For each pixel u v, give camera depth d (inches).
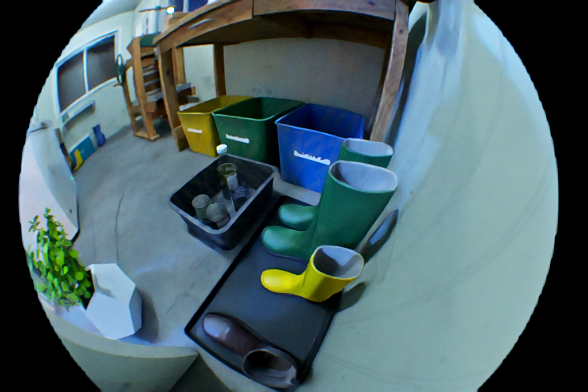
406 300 5.40
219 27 14.46
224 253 21.03
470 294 2.07
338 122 35.30
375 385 2.92
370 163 13.32
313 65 32.61
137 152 42.20
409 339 3.53
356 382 4.06
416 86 11.53
